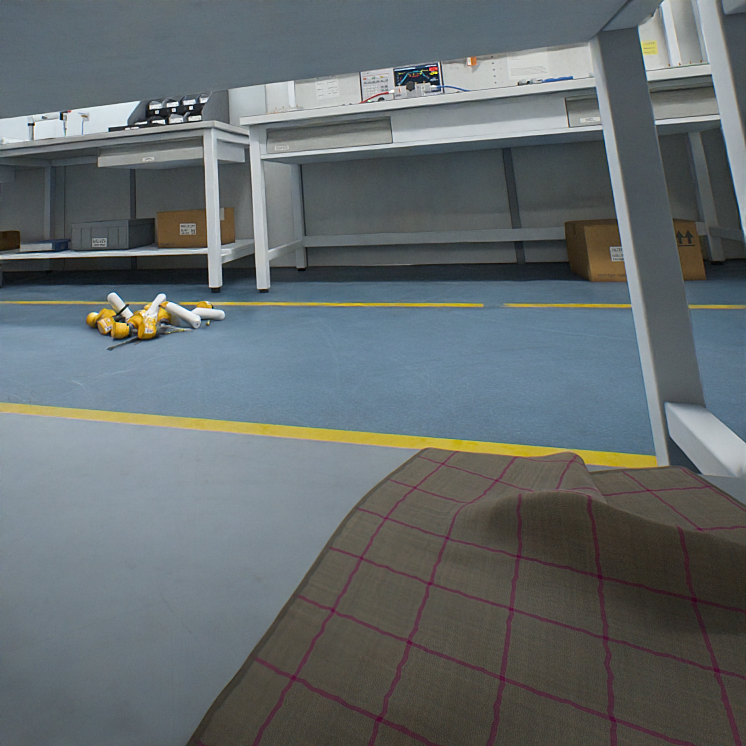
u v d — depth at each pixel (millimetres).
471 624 299
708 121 1982
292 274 2875
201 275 3052
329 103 3132
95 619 322
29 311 2280
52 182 3674
